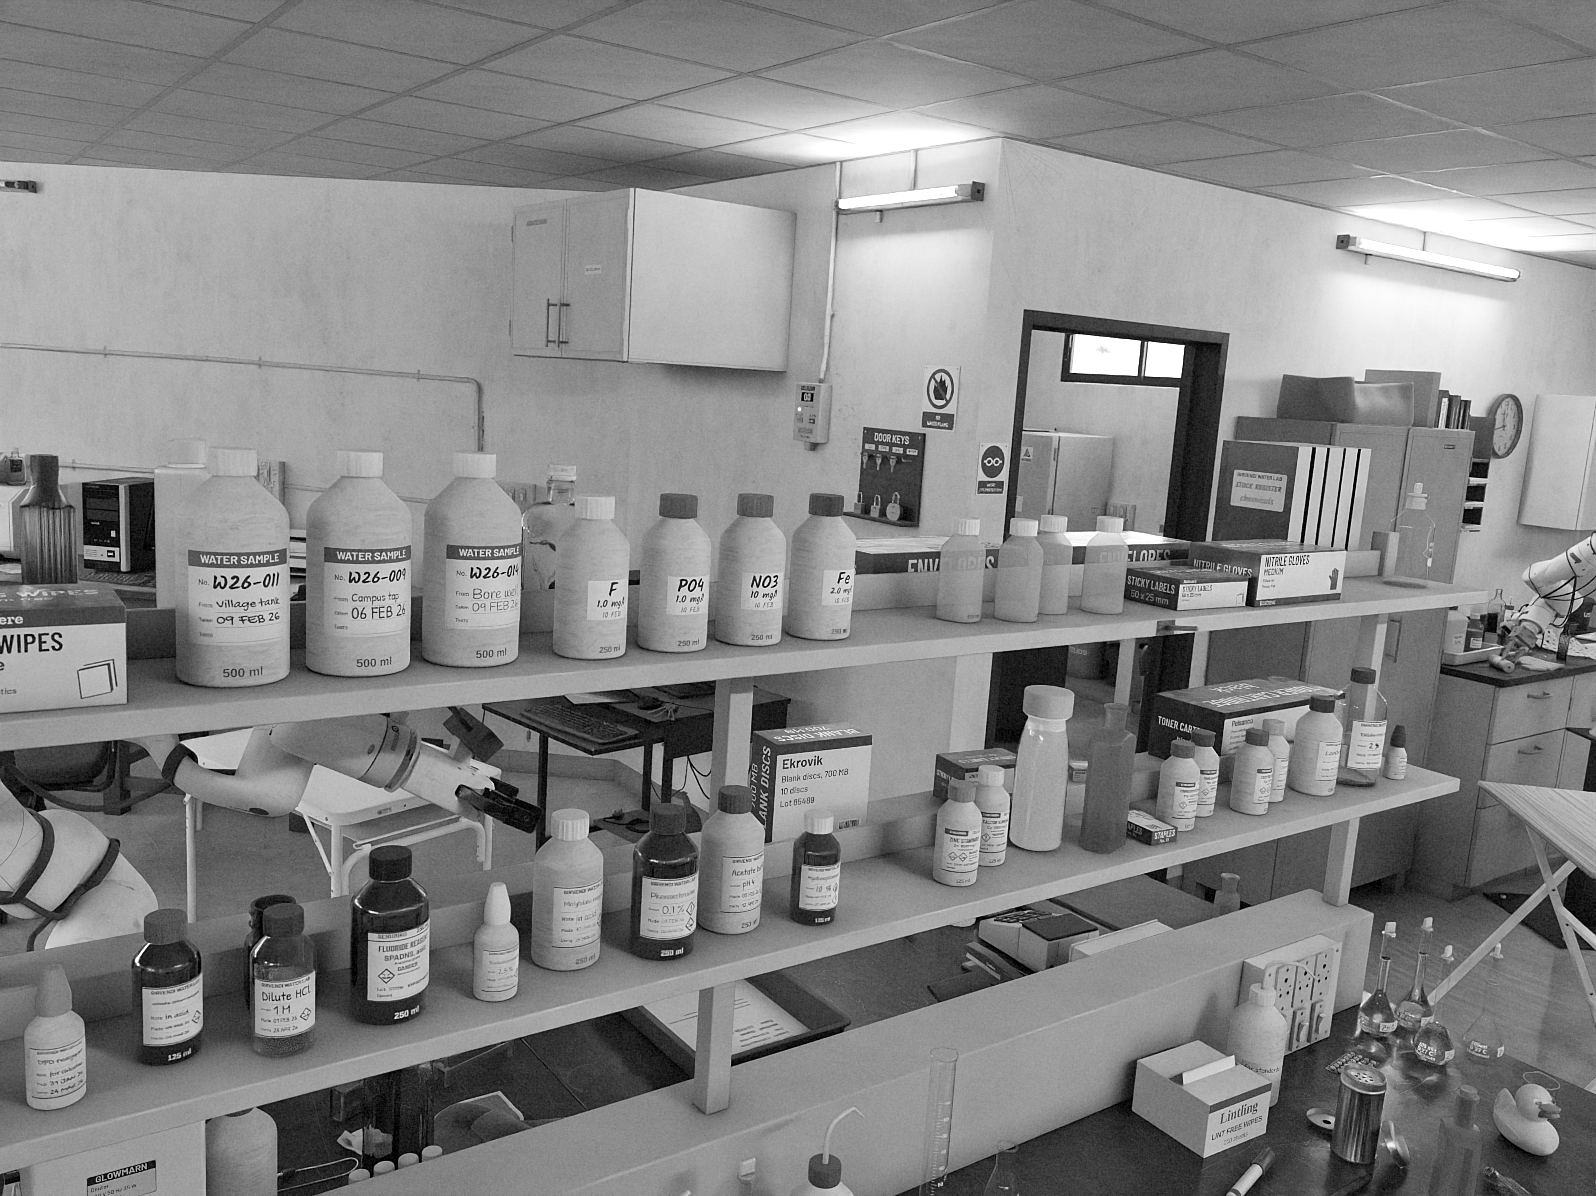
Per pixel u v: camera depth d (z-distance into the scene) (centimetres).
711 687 443.1
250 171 546.7
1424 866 504.6
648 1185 134.6
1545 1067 374.7
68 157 539.1
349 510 99.2
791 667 121.3
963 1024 167.8
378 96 368.4
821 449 445.2
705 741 421.0
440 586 105.7
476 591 105.6
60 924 145.7
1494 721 480.6
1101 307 405.1
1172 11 240.5
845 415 433.5
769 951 126.2
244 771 140.0
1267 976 190.5
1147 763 196.2
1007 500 395.1
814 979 212.7
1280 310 458.4
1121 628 148.2
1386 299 495.7
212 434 574.3
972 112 339.2
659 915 121.5
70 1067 93.2
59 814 152.5
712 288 435.7
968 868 145.2
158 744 138.3
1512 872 524.4
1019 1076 167.1
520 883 138.8
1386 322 498.3
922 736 409.0
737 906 128.7
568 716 419.7
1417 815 497.6
